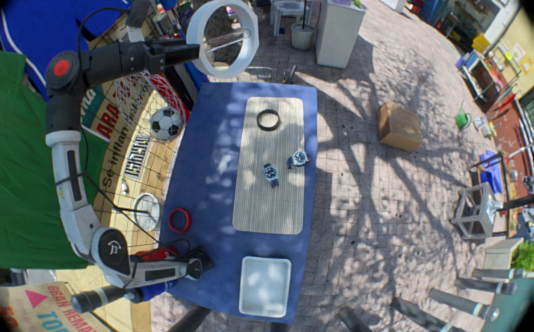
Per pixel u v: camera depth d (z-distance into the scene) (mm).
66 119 112
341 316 885
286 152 596
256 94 691
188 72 1042
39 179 183
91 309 366
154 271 245
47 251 169
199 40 234
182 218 550
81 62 101
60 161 109
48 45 120
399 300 845
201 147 631
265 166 513
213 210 553
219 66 1845
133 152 1587
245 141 621
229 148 620
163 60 171
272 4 1575
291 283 459
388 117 1253
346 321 791
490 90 1072
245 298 447
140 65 184
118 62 153
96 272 1130
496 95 919
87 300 376
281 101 666
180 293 460
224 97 700
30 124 141
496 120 1062
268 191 558
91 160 384
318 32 1580
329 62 1677
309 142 605
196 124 667
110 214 620
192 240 524
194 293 460
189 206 563
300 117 636
